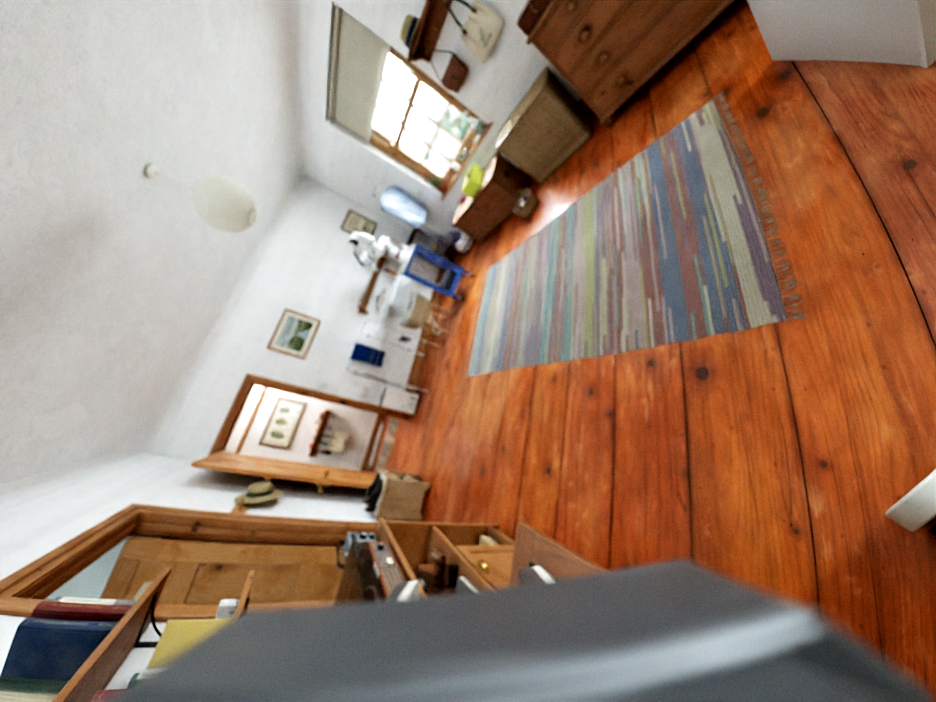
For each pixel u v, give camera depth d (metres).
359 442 4.502
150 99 1.201
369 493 2.348
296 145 3.028
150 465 2.093
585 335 1.475
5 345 0.976
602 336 1.374
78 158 1.005
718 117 1.184
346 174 3.439
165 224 1.629
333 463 4.239
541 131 2.131
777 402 0.741
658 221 1.304
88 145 1.022
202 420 2.584
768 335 0.809
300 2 1.890
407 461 3.145
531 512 1.380
